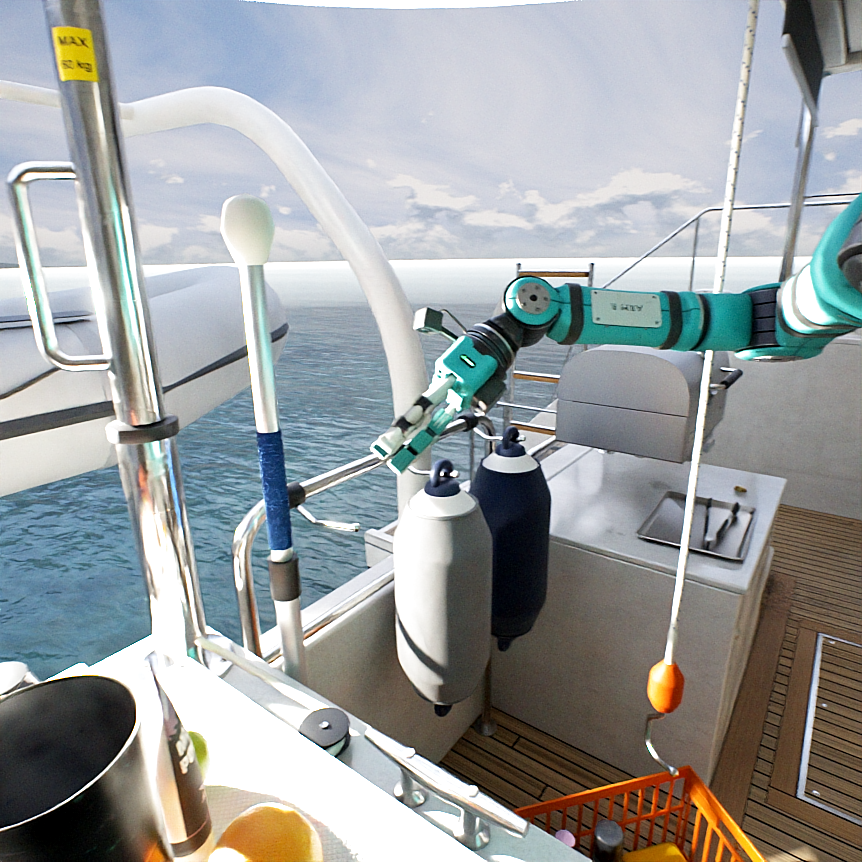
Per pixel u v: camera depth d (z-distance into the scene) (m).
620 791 1.159
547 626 1.498
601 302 0.652
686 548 0.833
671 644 0.883
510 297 0.634
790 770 1.465
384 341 1.359
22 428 1.265
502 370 0.627
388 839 0.439
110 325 0.549
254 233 0.537
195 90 1.546
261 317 0.573
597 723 1.481
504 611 1.229
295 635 0.684
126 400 0.572
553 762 1.502
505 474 1.163
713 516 1.494
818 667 1.833
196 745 0.467
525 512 1.161
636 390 1.324
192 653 0.667
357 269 1.347
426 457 1.419
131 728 0.334
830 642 1.950
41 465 1.354
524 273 2.645
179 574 0.636
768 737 1.568
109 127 0.508
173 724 0.374
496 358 0.616
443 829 0.494
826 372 2.782
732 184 0.685
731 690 1.462
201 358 1.720
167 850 0.326
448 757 1.521
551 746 1.552
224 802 0.471
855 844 1.274
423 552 0.972
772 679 1.784
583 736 1.519
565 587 1.434
